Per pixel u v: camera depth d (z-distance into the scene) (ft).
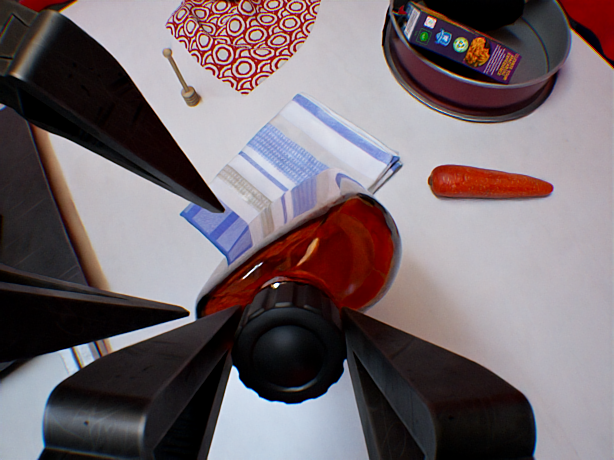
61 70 0.304
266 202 1.699
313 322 0.363
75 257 1.597
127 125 0.359
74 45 0.307
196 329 0.363
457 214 1.652
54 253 1.602
